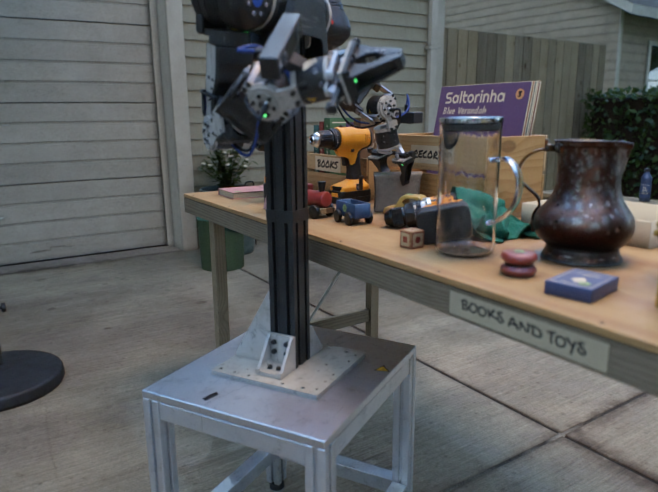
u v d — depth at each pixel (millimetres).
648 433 1825
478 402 2036
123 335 2682
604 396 2072
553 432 1842
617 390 2115
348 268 1119
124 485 1594
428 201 1243
